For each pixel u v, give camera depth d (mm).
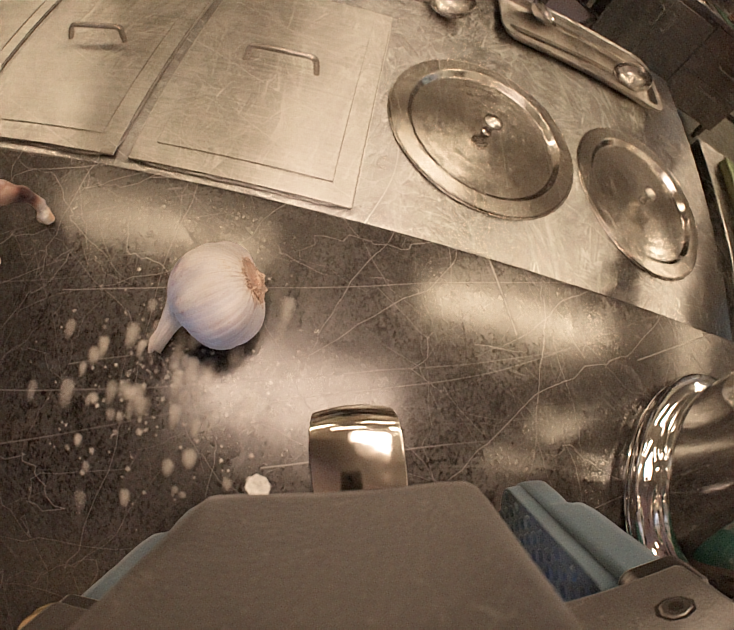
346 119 516
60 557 187
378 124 535
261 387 254
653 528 258
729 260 726
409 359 282
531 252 528
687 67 1918
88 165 269
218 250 217
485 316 306
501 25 698
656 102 737
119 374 234
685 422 271
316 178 480
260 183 461
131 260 257
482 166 559
